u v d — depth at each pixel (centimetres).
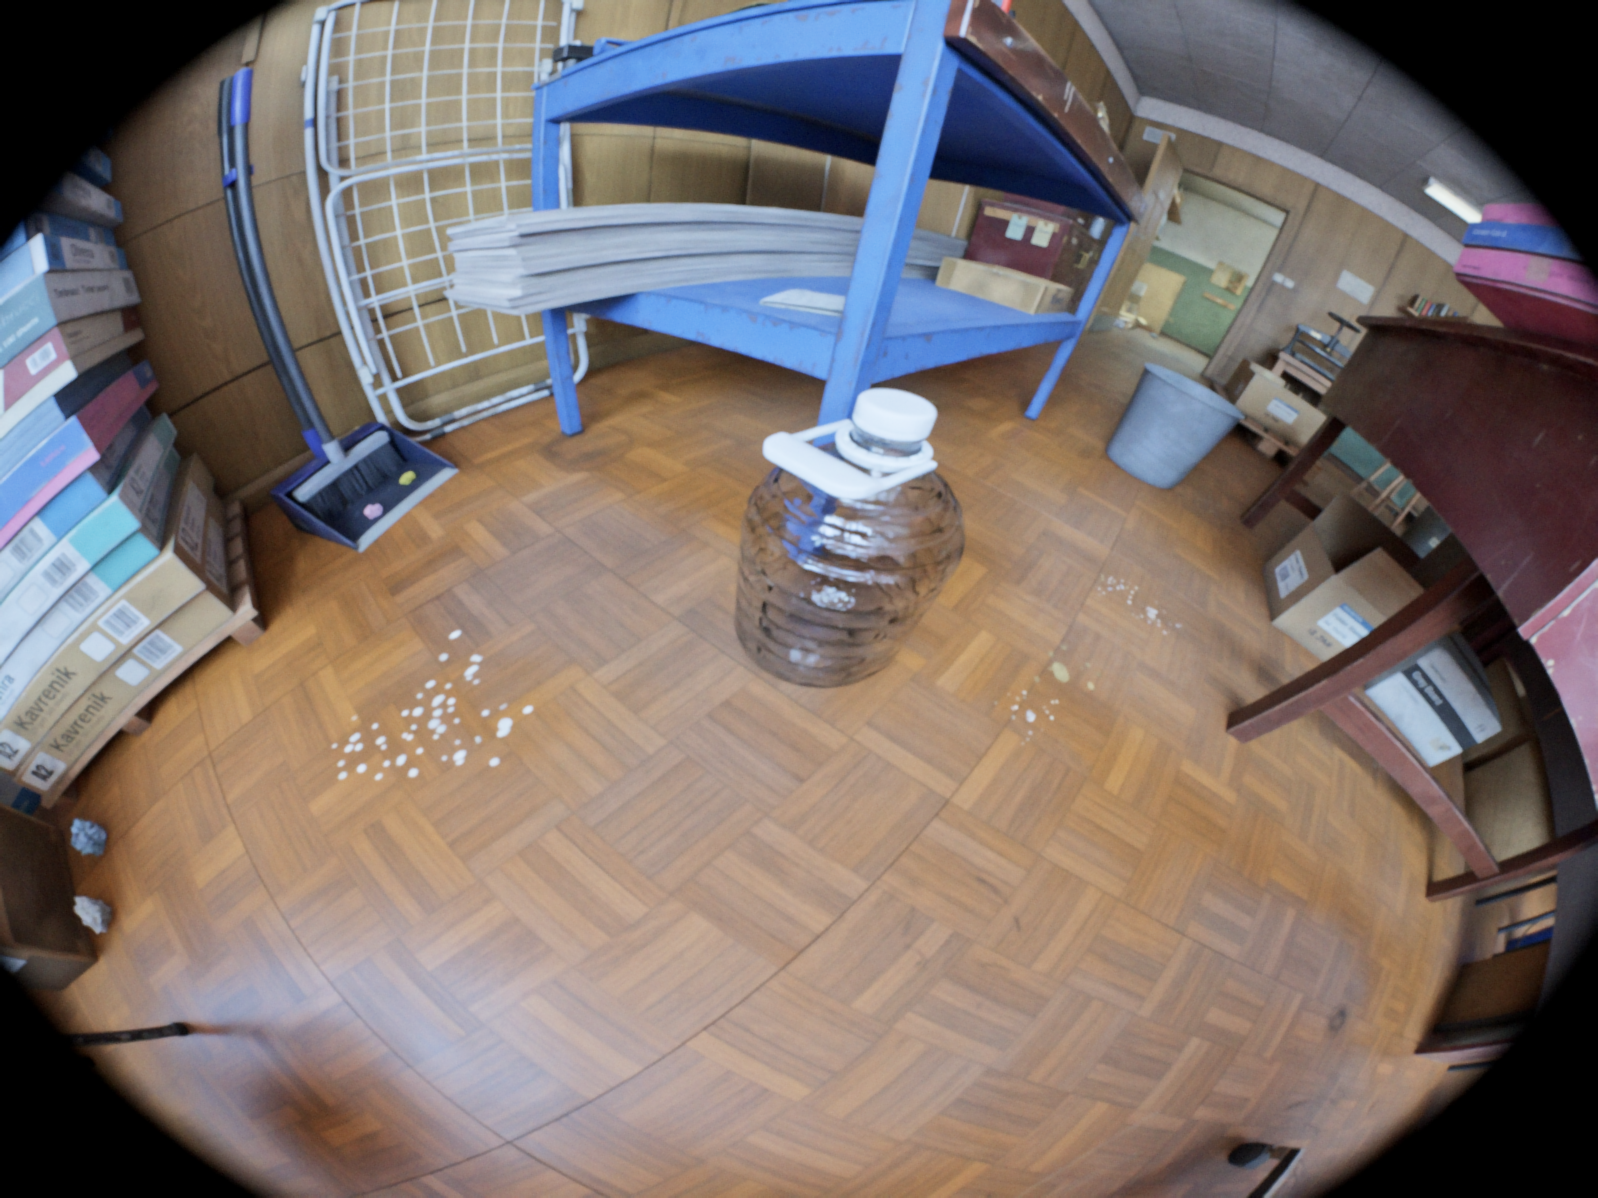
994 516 77.9
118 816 19.3
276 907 23.8
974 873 39.2
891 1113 20.4
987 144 45.7
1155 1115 14.5
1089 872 39.2
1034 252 152.0
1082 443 107.7
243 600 41.9
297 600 49.7
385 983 22.8
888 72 21.8
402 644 48.5
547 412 87.7
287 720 38.5
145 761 26.7
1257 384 135.0
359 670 45.1
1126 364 209.6
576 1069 21.5
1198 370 301.7
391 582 54.4
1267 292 191.8
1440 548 79.9
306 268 37.7
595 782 42.0
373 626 49.4
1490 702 33.7
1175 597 70.7
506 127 37.9
